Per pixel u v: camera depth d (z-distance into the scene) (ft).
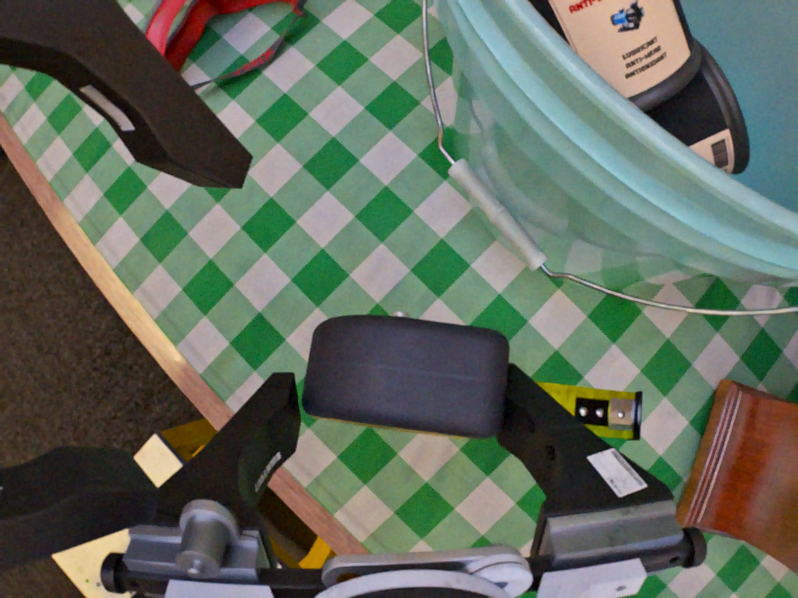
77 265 3.954
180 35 1.452
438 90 1.403
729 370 1.280
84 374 3.852
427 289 1.346
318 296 1.358
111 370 3.843
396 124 1.398
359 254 1.365
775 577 1.201
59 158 1.450
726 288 1.304
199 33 1.437
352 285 1.357
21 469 0.353
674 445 1.268
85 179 1.435
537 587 0.420
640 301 0.918
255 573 0.404
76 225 1.425
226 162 0.379
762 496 1.010
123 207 1.417
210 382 1.349
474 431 0.586
